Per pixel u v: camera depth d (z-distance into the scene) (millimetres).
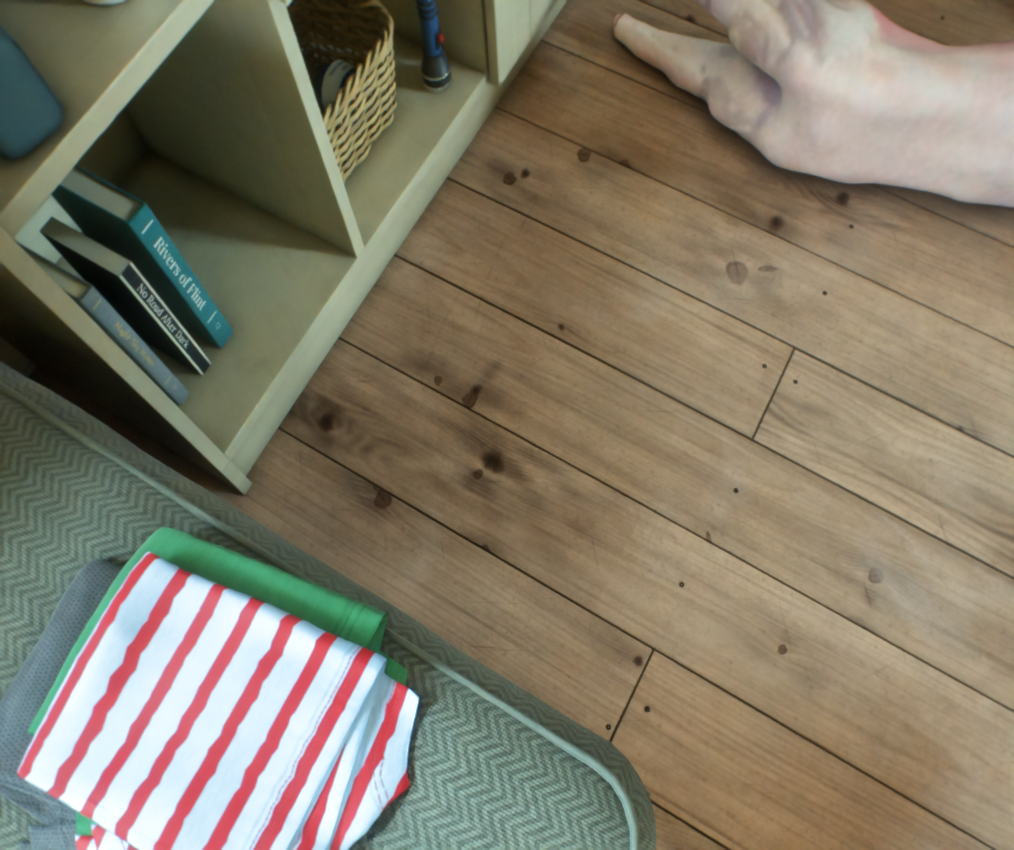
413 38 977
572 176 1017
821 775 784
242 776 355
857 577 845
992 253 966
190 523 433
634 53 1065
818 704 805
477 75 960
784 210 993
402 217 960
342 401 925
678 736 799
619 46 1085
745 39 890
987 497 869
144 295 706
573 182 1014
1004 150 864
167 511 434
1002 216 982
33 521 422
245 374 839
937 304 945
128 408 790
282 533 877
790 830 769
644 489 882
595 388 922
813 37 841
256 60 656
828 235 980
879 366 921
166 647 371
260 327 857
